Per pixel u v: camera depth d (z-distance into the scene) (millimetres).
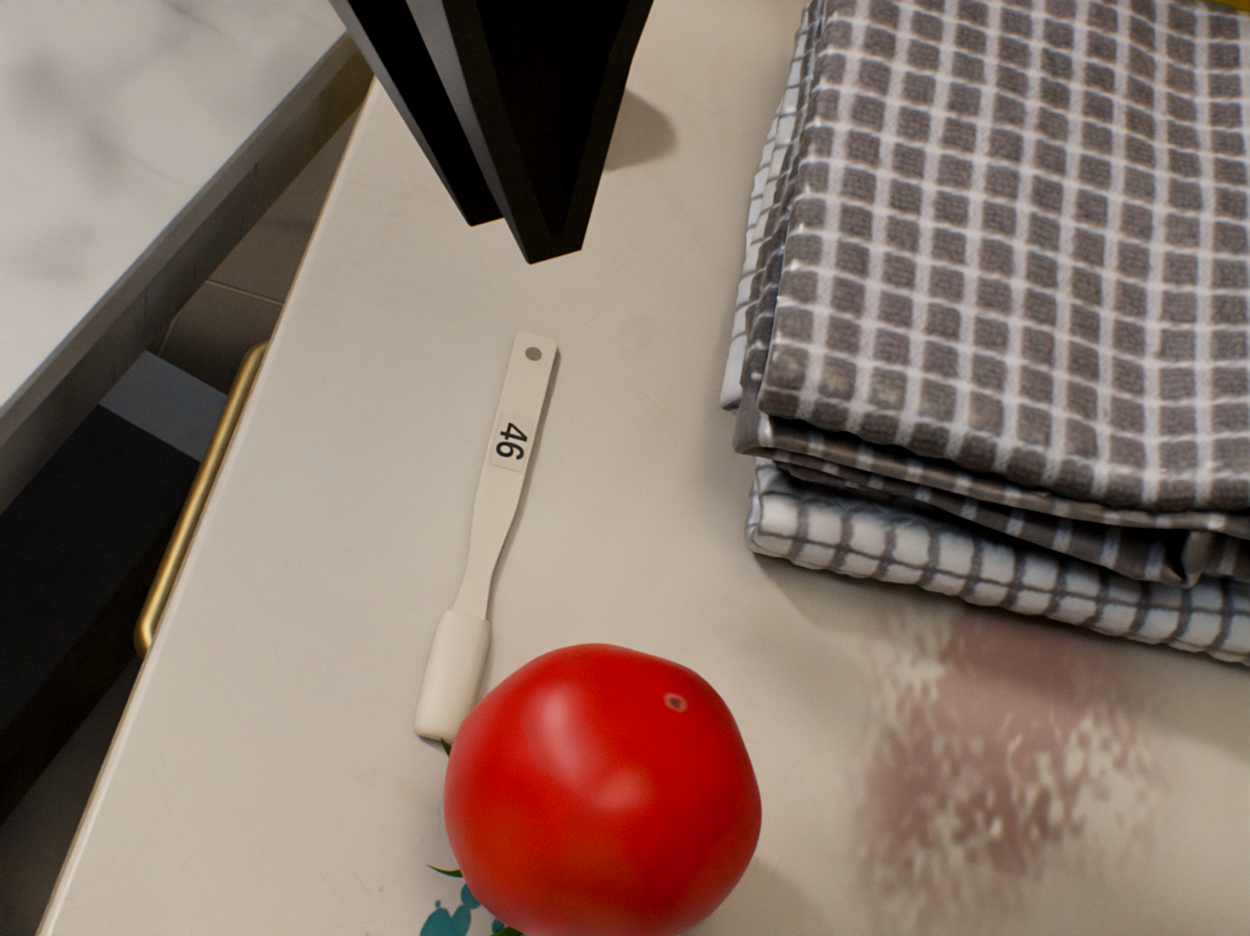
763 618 487
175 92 618
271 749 441
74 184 591
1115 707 495
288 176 671
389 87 352
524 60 325
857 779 468
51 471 1053
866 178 484
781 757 467
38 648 997
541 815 382
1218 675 506
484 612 468
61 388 580
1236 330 478
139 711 439
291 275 1472
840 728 475
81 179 592
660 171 560
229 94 623
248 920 419
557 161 338
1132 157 502
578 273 533
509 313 521
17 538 1027
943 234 481
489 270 527
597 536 489
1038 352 469
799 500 479
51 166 593
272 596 461
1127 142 505
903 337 464
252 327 1440
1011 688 490
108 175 595
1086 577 486
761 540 479
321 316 507
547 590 478
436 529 481
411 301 516
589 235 541
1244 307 481
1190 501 457
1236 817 485
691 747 390
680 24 593
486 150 325
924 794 470
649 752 385
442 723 448
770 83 588
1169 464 458
